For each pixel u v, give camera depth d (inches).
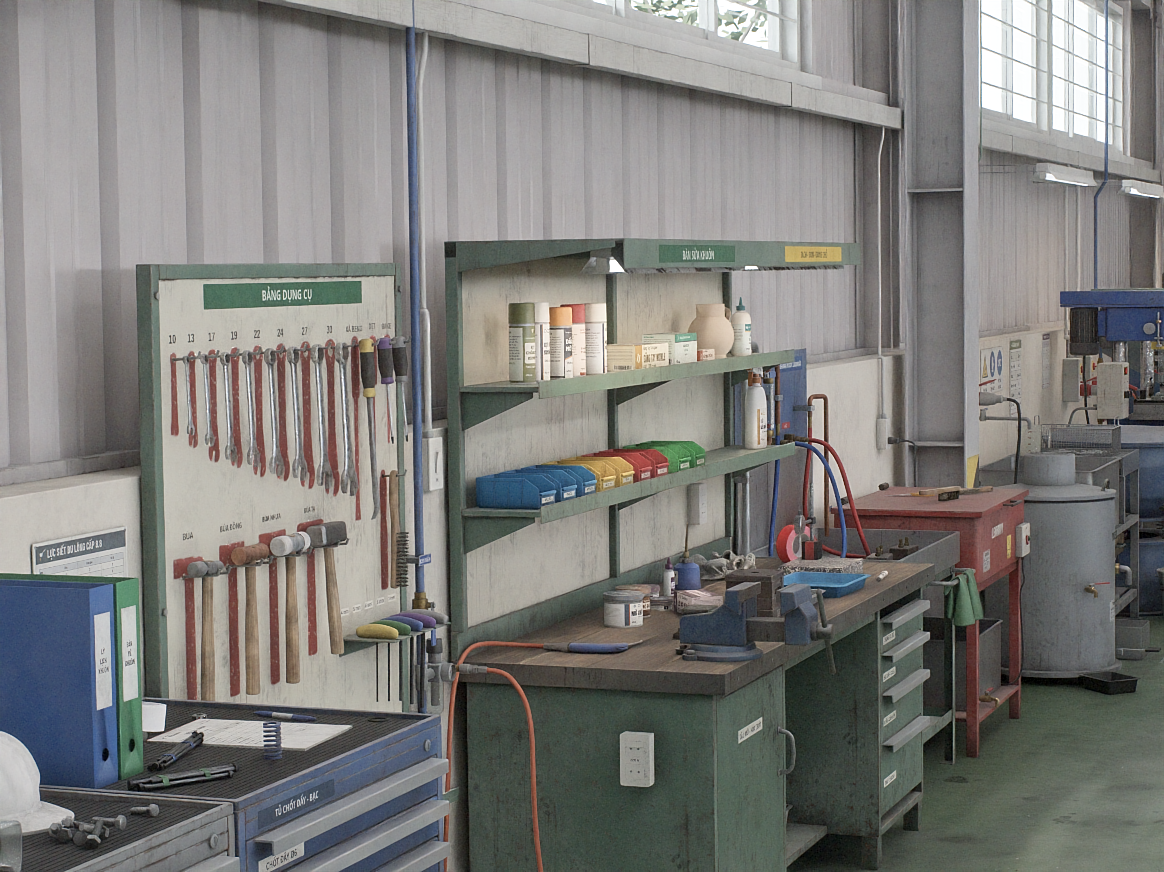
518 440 247.78
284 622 200.17
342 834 157.97
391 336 218.63
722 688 224.10
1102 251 642.58
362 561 213.62
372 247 232.65
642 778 225.76
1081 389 549.53
